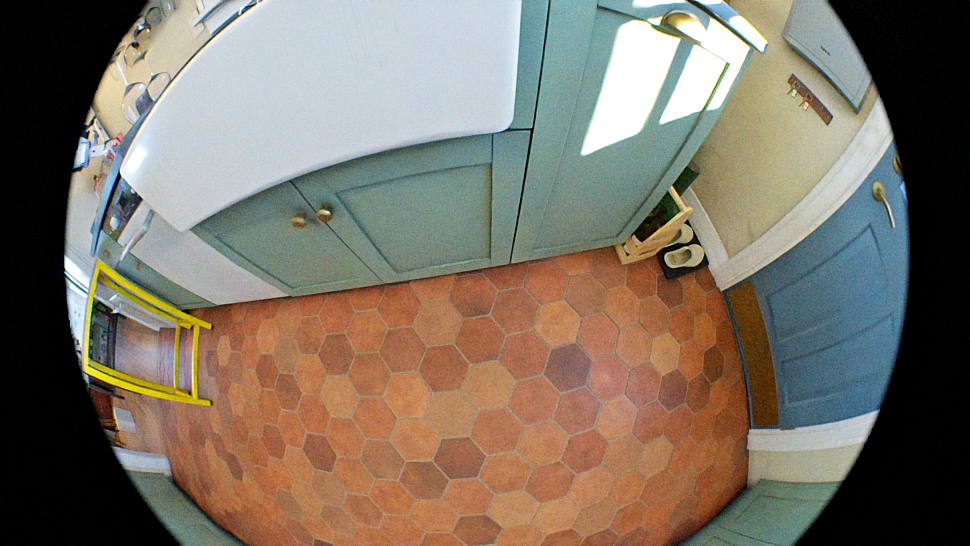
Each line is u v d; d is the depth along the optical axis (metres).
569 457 0.591
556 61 0.247
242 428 0.526
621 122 0.354
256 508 0.312
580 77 0.269
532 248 0.744
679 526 0.332
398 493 0.522
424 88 0.222
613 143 0.400
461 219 0.546
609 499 0.489
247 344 0.722
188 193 0.190
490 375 0.733
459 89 0.232
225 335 0.725
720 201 0.778
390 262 0.661
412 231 0.551
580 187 0.511
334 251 0.540
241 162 0.210
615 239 0.783
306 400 0.652
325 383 0.693
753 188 0.573
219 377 0.615
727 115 0.594
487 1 0.145
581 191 0.525
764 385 0.481
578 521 0.457
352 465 0.556
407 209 0.479
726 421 0.545
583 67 0.255
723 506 0.301
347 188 0.378
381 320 0.814
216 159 0.182
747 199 0.618
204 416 0.478
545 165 0.425
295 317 0.802
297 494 0.438
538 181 0.463
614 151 0.420
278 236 0.443
